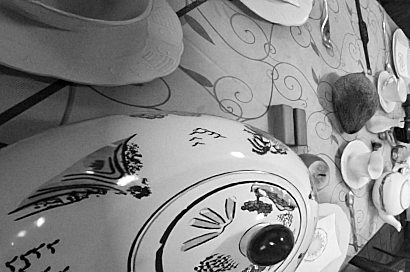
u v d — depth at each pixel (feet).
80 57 0.487
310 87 1.200
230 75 0.813
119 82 0.527
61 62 0.461
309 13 1.090
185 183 0.353
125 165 0.309
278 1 0.961
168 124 0.377
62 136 0.298
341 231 1.509
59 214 0.262
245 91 0.868
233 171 0.420
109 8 0.506
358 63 1.655
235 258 0.394
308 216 0.624
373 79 1.903
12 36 0.417
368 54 1.793
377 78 1.976
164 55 0.606
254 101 0.905
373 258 6.934
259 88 0.923
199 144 0.389
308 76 1.182
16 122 0.441
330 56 1.344
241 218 0.404
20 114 0.444
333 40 1.362
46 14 0.379
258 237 0.376
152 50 0.589
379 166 1.678
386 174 1.932
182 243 0.341
